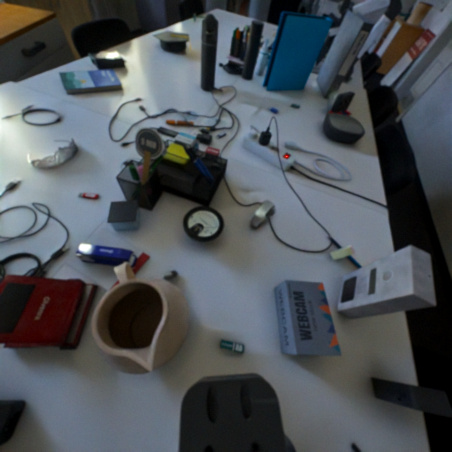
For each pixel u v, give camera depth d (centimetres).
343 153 82.6
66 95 80.7
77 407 30.3
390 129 91.8
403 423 34.8
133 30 328.7
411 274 30.6
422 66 298.3
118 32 120.3
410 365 40.1
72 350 34.0
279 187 64.3
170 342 27.3
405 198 190.4
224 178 62.6
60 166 58.6
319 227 57.2
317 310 36.8
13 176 54.3
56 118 70.7
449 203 161.8
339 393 35.9
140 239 47.3
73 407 30.2
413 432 34.3
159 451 29.0
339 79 103.6
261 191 62.1
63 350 33.8
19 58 98.6
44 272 41.3
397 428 34.3
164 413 31.3
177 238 48.8
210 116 84.2
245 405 8.9
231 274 45.6
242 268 46.8
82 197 53.2
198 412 8.7
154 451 28.9
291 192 63.8
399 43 336.5
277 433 8.2
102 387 31.9
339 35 105.4
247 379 9.2
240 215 55.6
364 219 61.6
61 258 44.0
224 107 90.2
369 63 166.8
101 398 31.2
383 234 59.2
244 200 59.0
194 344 37.0
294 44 92.7
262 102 98.4
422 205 186.0
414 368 39.9
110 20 115.1
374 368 38.9
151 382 33.1
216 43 85.2
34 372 31.8
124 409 30.9
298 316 35.7
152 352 22.0
